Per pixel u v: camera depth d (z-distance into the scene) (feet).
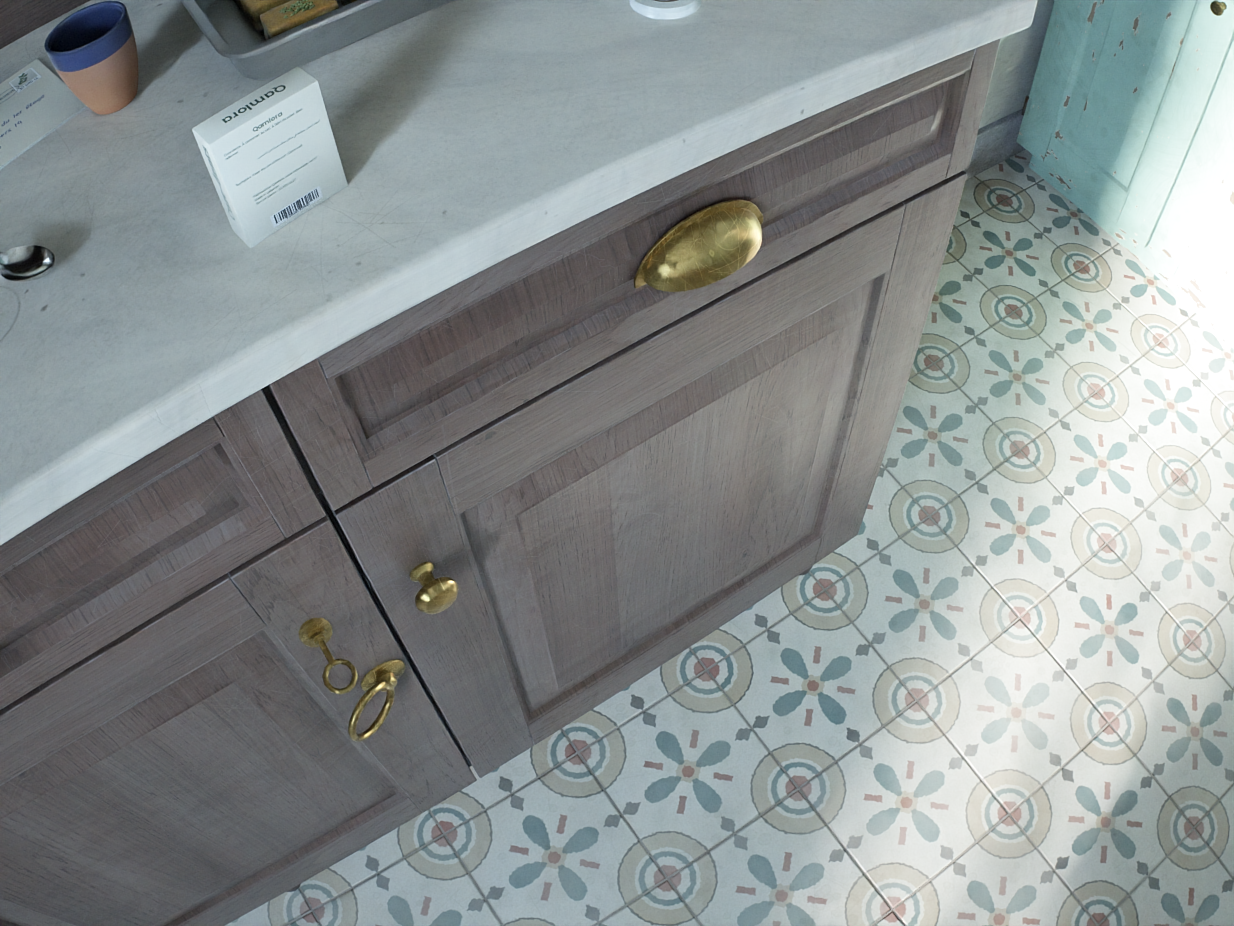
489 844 4.091
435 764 3.468
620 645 3.631
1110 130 5.061
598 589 3.167
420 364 1.946
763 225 2.288
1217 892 3.701
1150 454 4.901
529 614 3.036
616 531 2.944
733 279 2.334
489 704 3.339
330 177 1.738
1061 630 4.434
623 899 3.945
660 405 2.609
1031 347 5.295
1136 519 4.708
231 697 2.403
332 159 1.713
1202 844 3.828
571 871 4.017
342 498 2.093
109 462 1.562
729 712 4.346
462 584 2.648
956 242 5.718
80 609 1.872
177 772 2.512
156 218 1.784
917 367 5.250
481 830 4.124
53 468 1.501
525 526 2.624
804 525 3.858
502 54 1.974
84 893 2.708
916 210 2.579
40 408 1.562
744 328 2.523
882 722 4.275
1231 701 4.164
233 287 1.670
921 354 5.294
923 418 5.081
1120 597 4.496
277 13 1.988
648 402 2.519
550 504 2.616
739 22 2.002
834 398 3.173
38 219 1.823
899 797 4.095
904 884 3.896
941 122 2.382
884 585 4.616
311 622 2.356
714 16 2.017
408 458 2.128
